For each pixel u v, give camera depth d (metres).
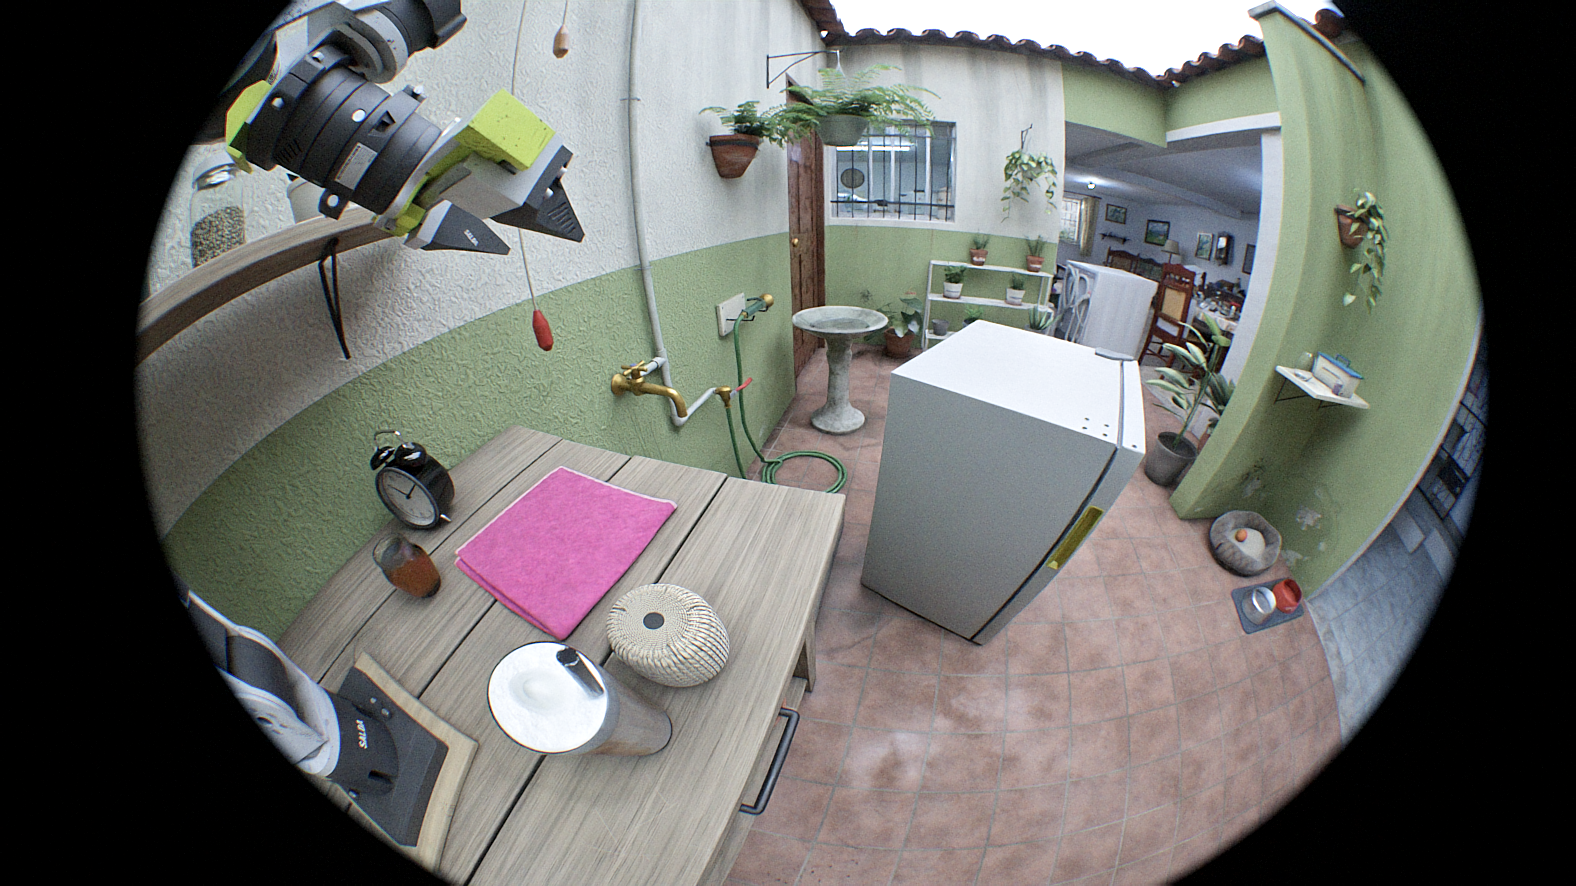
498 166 0.091
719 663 0.189
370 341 0.260
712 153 0.971
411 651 0.136
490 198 0.100
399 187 0.081
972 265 2.442
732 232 1.221
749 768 0.130
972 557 0.716
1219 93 0.778
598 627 0.225
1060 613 0.868
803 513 0.362
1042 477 0.544
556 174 0.117
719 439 1.343
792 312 2.036
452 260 0.363
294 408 0.153
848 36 1.676
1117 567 0.977
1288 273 0.559
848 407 1.919
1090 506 0.495
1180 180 2.619
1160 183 3.037
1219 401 1.251
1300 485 0.699
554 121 0.443
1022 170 1.899
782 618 0.251
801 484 1.553
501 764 0.081
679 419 1.006
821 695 0.721
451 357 0.393
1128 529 1.130
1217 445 0.962
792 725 0.210
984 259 2.387
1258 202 1.925
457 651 0.160
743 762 0.134
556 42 0.298
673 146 0.795
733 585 0.280
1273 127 0.529
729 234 1.202
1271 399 0.732
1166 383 1.296
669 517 0.352
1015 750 0.475
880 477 0.806
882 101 0.962
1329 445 0.562
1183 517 1.085
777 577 0.289
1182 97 1.132
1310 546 0.516
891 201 2.477
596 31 0.403
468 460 0.408
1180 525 1.068
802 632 0.240
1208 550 0.897
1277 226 0.815
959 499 0.682
